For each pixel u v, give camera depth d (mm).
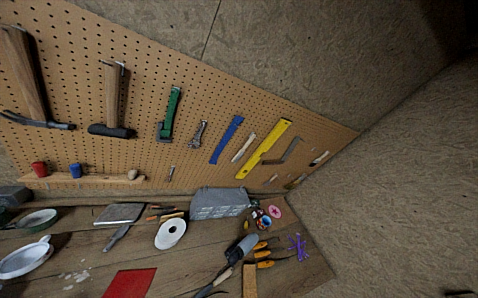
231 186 888
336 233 841
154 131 481
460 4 480
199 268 581
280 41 412
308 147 813
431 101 685
